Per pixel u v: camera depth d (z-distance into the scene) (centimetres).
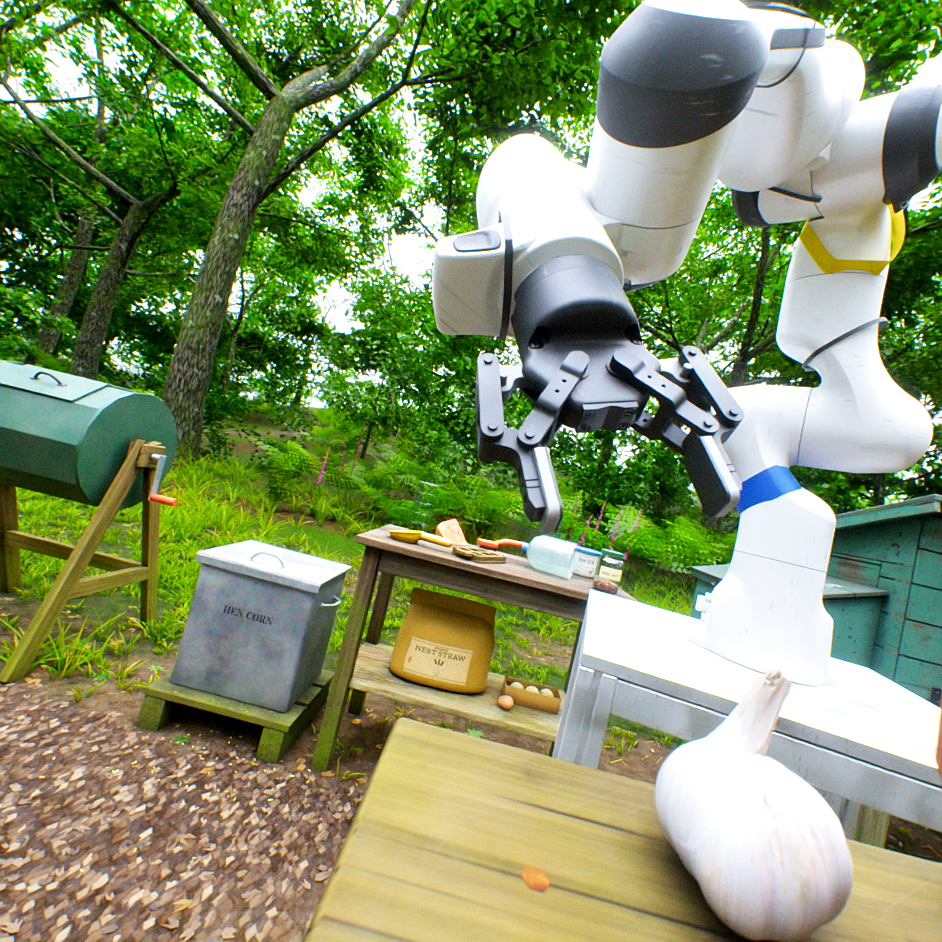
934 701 137.7
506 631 340.6
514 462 24.1
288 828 120.0
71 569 163.1
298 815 124.9
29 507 350.0
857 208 56.0
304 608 150.5
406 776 17.5
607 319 27.0
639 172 31.6
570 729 48.6
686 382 27.4
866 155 51.0
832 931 15.2
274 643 150.0
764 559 61.3
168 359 1192.5
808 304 61.2
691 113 28.2
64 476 166.3
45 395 168.5
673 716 46.6
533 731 144.5
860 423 58.0
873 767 42.2
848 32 661.4
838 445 59.7
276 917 97.5
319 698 173.8
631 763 194.2
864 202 55.0
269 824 119.8
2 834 101.0
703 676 50.4
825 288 59.9
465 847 14.8
